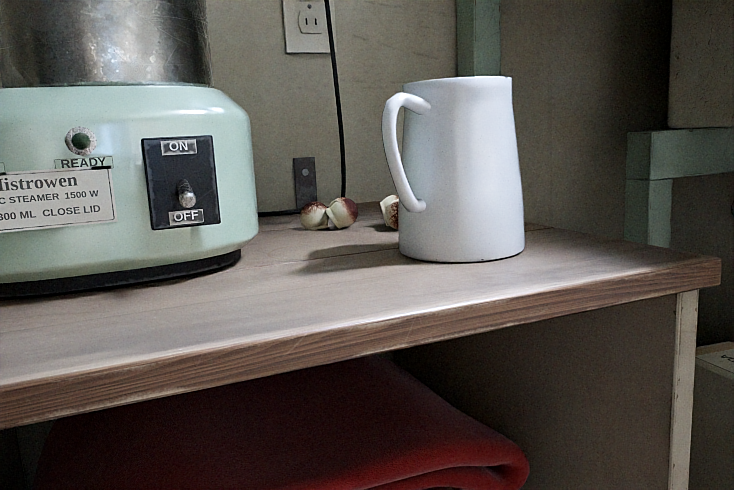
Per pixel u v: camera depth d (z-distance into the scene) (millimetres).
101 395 267
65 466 506
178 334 306
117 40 410
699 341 1177
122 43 412
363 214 724
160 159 389
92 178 378
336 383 621
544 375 561
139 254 397
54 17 400
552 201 986
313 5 778
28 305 379
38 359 281
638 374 456
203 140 397
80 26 402
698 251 1137
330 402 581
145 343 295
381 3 822
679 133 852
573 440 534
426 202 436
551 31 935
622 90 1007
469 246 430
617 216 1046
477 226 428
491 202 428
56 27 401
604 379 490
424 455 476
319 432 524
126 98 390
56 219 374
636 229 877
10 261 372
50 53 405
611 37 981
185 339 298
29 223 369
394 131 409
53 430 587
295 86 793
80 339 307
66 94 379
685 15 813
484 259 433
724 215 1150
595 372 498
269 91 781
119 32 410
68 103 375
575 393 524
